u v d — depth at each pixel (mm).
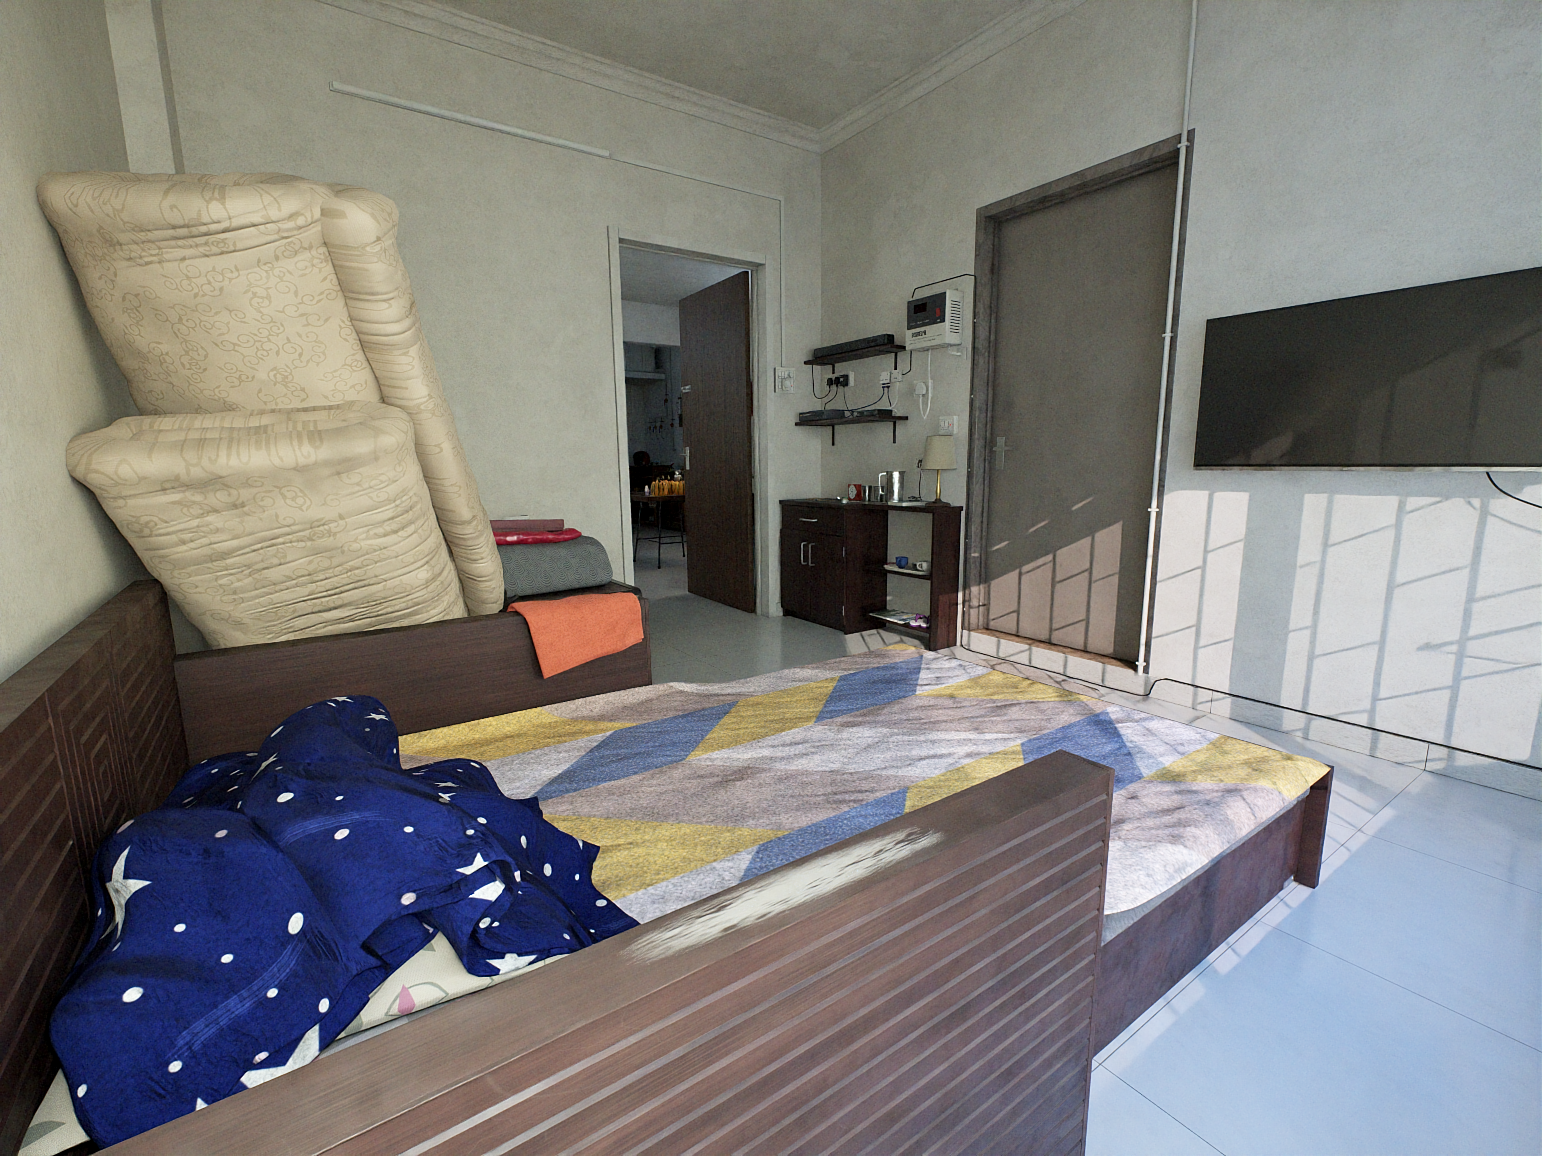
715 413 4458
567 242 3286
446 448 1571
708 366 4473
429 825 698
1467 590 1996
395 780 752
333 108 2715
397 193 2873
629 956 522
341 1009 601
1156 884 1076
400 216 2890
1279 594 2380
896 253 3639
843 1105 621
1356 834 1758
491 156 3054
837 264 4018
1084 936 836
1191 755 1512
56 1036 548
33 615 903
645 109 3414
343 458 1260
